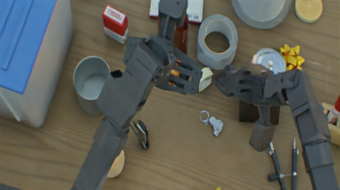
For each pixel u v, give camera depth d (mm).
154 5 1404
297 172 1260
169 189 1239
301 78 961
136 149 1272
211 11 1415
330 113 1232
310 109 939
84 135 1282
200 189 1240
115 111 815
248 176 1254
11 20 1133
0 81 1082
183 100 1321
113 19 1311
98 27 1391
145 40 838
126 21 1322
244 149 1278
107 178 1245
